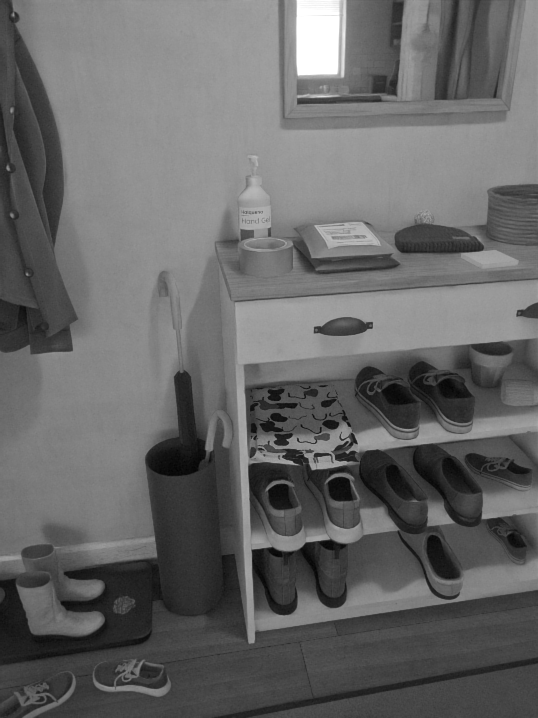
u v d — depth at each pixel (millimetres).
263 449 1250
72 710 1340
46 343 1273
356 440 1291
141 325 1428
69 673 1386
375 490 1492
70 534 1650
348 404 1441
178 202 1321
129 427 1539
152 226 1334
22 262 1143
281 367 1510
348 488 1482
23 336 1321
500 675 1390
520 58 1310
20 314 1305
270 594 1480
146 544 1690
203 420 1566
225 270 1160
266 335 1115
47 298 1182
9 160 1071
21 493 1570
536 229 1253
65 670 1429
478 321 1177
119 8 1152
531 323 1198
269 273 1119
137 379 1486
